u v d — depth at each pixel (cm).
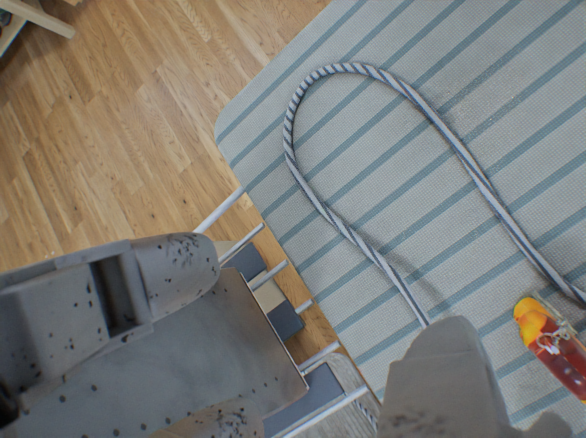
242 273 40.2
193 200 151.1
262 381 30.6
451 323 8.6
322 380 36.3
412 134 33.3
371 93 34.9
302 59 37.7
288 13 139.2
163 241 12.8
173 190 155.1
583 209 28.2
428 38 33.2
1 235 197.2
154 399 22.8
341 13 36.3
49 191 184.2
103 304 12.3
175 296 12.5
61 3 188.4
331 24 36.7
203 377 26.5
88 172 174.4
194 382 25.7
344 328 34.7
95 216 171.3
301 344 130.9
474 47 31.7
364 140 34.9
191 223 150.9
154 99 161.5
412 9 33.8
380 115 34.4
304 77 37.5
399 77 34.0
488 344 30.2
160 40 162.0
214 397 26.2
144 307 11.9
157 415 22.3
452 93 32.2
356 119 35.3
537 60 29.9
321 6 134.4
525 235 29.6
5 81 202.8
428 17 33.2
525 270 29.5
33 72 193.9
